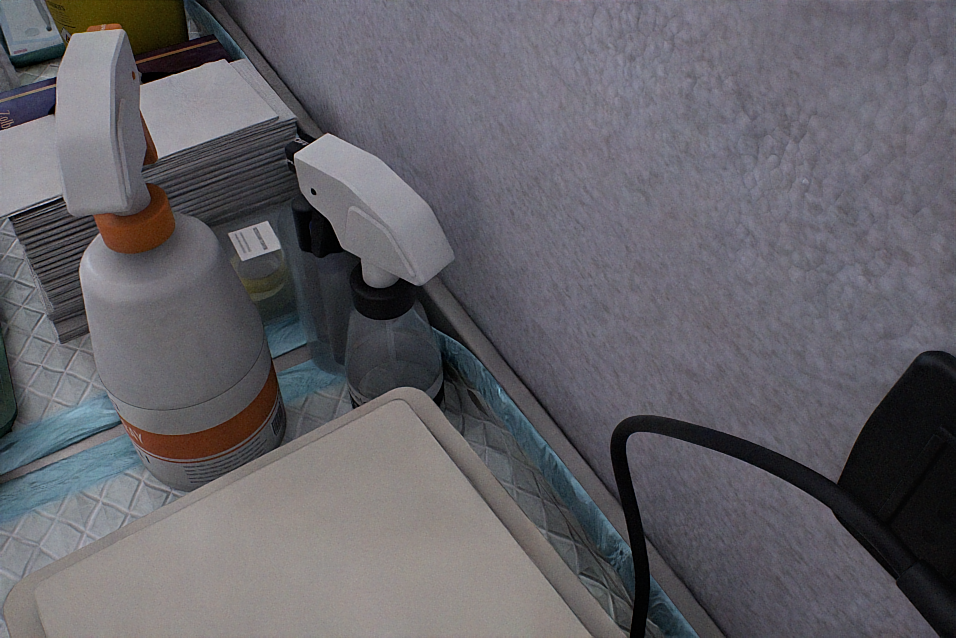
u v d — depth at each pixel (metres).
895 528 0.250
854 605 0.295
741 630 0.375
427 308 0.551
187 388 0.436
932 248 0.213
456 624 0.335
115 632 0.330
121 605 0.338
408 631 0.333
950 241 0.208
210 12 0.810
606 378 0.401
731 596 0.371
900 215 0.218
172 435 0.459
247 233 0.590
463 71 0.413
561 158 0.362
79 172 0.340
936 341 0.223
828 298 0.253
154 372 0.426
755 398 0.304
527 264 0.431
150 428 0.456
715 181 0.279
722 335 0.307
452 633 0.333
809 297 0.260
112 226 0.388
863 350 0.248
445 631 0.333
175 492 0.507
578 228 0.371
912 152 0.208
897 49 0.201
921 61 0.196
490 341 0.517
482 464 0.407
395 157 0.545
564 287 0.404
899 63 0.202
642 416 0.331
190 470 0.484
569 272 0.394
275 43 0.701
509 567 0.353
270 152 0.599
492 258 0.467
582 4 0.307
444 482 0.382
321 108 0.652
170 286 0.404
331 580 0.348
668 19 0.269
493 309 0.494
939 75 0.193
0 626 0.445
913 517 0.242
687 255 0.308
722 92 0.260
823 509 0.292
